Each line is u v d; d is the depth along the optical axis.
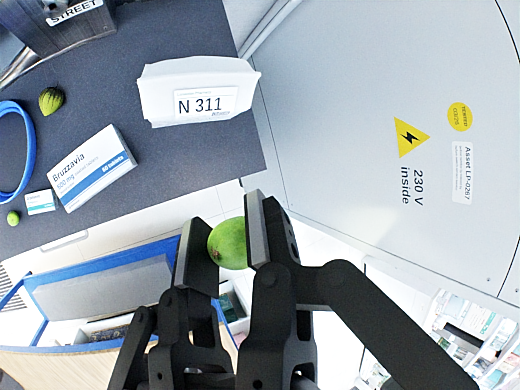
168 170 0.319
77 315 0.803
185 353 0.054
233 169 0.358
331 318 1.935
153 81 0.169
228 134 0.346
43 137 0.222
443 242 0.246
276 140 0.684
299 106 0.506
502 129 0.120
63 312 0.763
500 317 0.694
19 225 0.215
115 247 1.091
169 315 0.065
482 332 0.860
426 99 0.214
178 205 1.210
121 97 0.269
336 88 0.371
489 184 0.157
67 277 0.852
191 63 0.208
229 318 1.151
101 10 0.164
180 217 1.225
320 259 1.694
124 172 0.270
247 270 1.449
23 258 0.802
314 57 0.386
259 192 0.091
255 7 0.381
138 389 0.052
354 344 2.324
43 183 0.234
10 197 0.192
